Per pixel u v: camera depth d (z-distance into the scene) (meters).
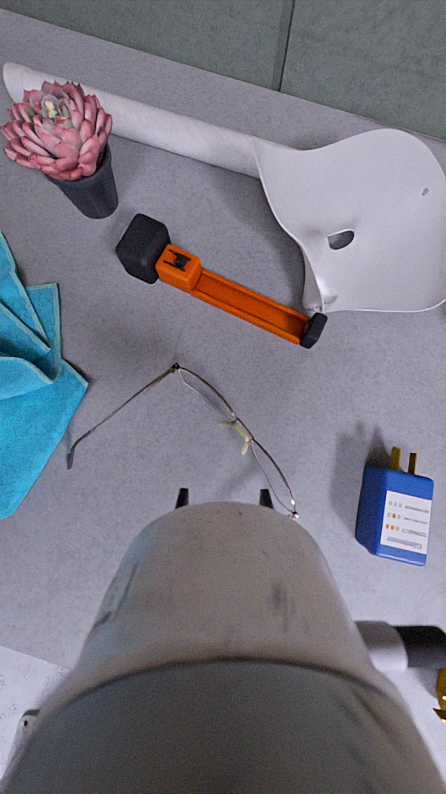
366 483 0.203
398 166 0.212
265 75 0.258
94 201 0.218
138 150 0.250
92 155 0.180
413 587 0.201
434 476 0.213
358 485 0.211
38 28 0.267
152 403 0.216
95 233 0.236
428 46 0.213
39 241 0.234
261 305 0.227
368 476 0.203
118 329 0.224
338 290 0.227
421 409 0.221
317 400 0.220
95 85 0.259
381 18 0.207
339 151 0.216
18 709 0.288
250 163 0.231
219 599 0.058
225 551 0.071
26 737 0.280
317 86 0.254
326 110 0.262
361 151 0.214
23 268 0.230
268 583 0.063
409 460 0.197
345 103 0.259
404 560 0.176
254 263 0.236
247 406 0.218
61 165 0.178
